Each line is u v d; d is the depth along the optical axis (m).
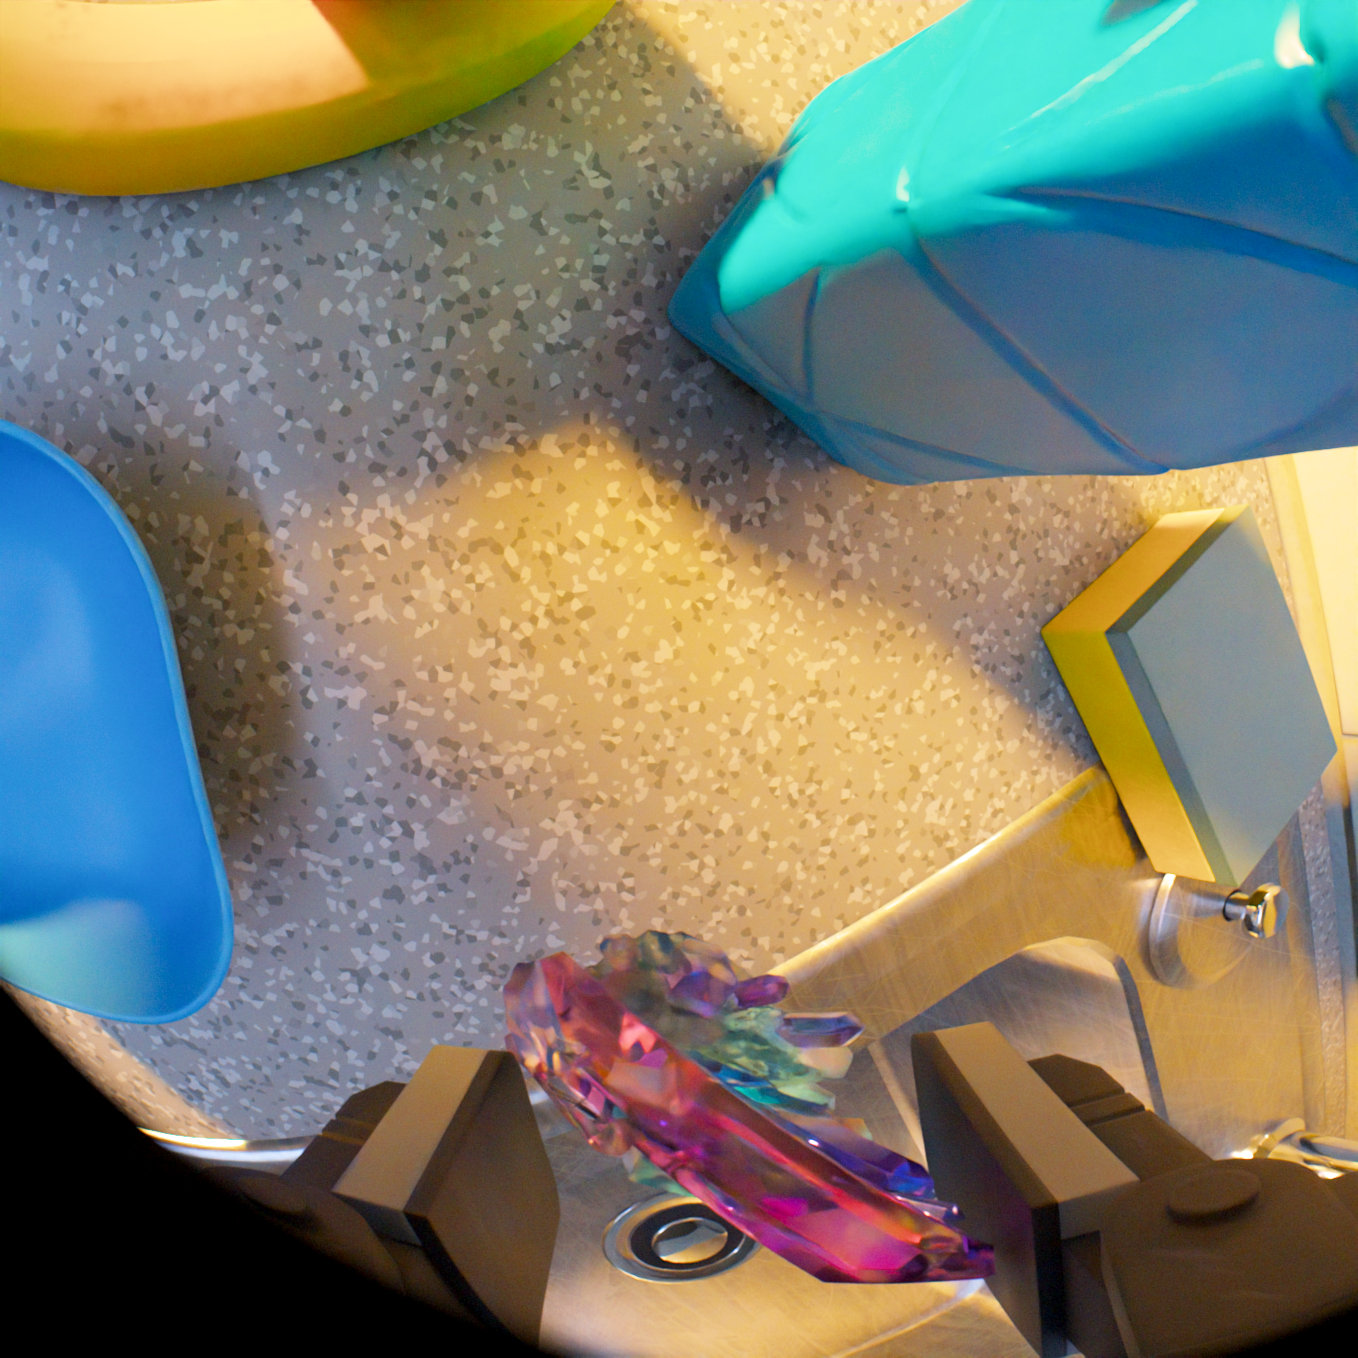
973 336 0.144
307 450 0.160
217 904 0.098
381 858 0.147
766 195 0.185
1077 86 0.115
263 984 0.122
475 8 0.166
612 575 0.191
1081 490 0.271
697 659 0.197
